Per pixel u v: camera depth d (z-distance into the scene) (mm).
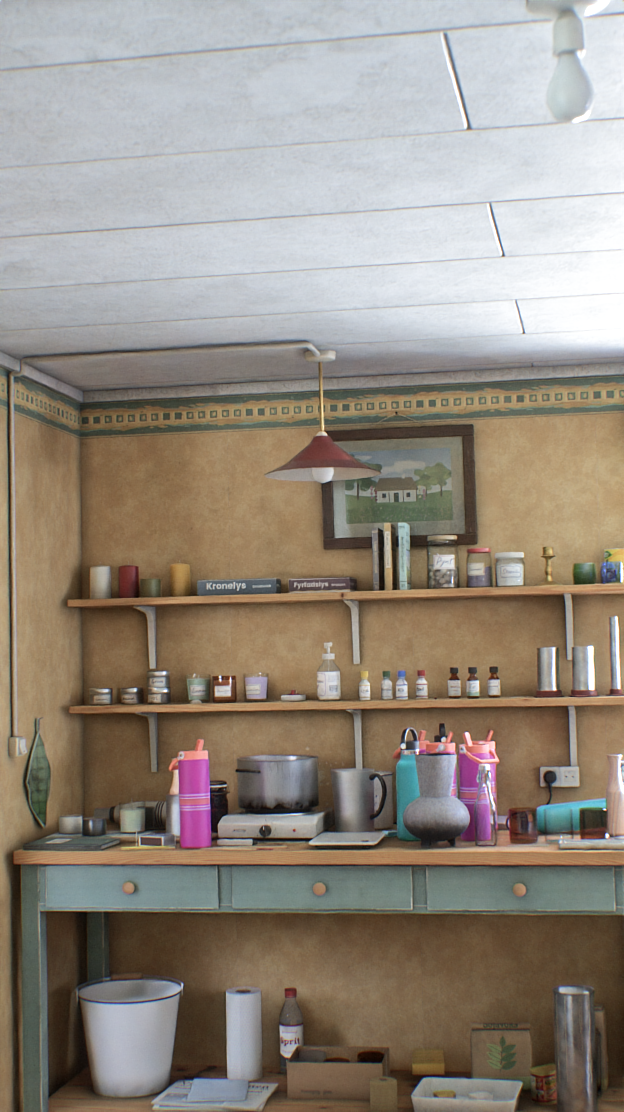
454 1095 4051
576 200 2845
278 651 4609
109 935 4651
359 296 3573
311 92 2268
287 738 4589
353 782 4208
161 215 2883
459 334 4025
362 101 2309
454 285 3486
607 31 2069
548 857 3810
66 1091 4254
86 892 4037
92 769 4689
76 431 4722
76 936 4576
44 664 4390
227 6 1963
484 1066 4174
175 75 2190
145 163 2578
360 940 4518
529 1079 4164
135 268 3271
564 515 4483
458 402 4555
